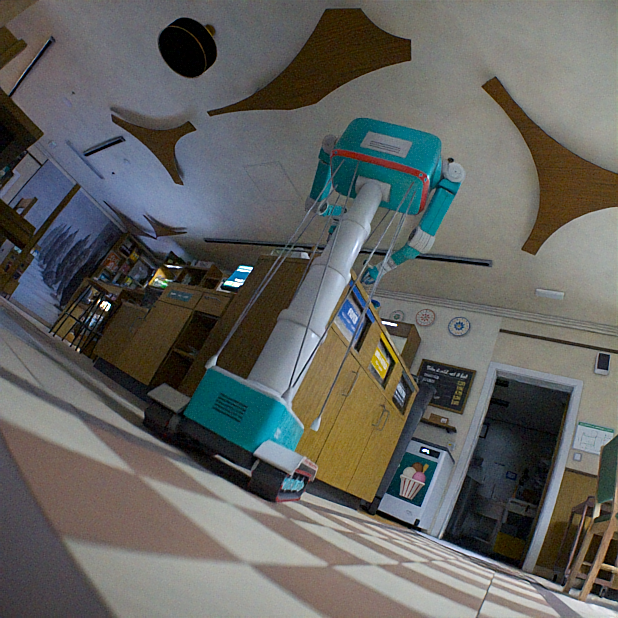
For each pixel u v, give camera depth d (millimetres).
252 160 4475
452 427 4128
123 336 2912
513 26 1974
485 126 2746
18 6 401
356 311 1942
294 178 4441
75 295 6285
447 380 4603
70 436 420
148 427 967
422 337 5107
